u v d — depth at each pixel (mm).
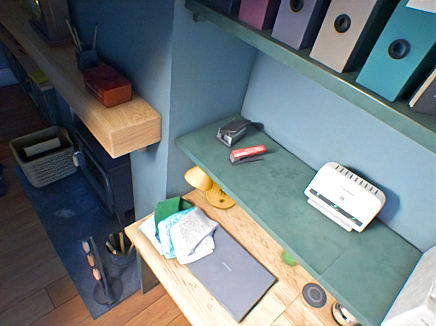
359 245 814
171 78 829
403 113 438
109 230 1943
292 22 531
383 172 849
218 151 1002
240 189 891
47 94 2029
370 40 496
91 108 921
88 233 1904
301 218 849
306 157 1044
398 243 841
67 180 2179
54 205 2009
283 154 1048
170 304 1686
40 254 1763
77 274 1706
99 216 2006
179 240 1077
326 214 868
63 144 2248
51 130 2172
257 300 1034
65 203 2036
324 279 723
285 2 526
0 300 1555
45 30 1139
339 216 856
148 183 1326
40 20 1136
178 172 1177
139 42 879
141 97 1013
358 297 702
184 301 1004
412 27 399
